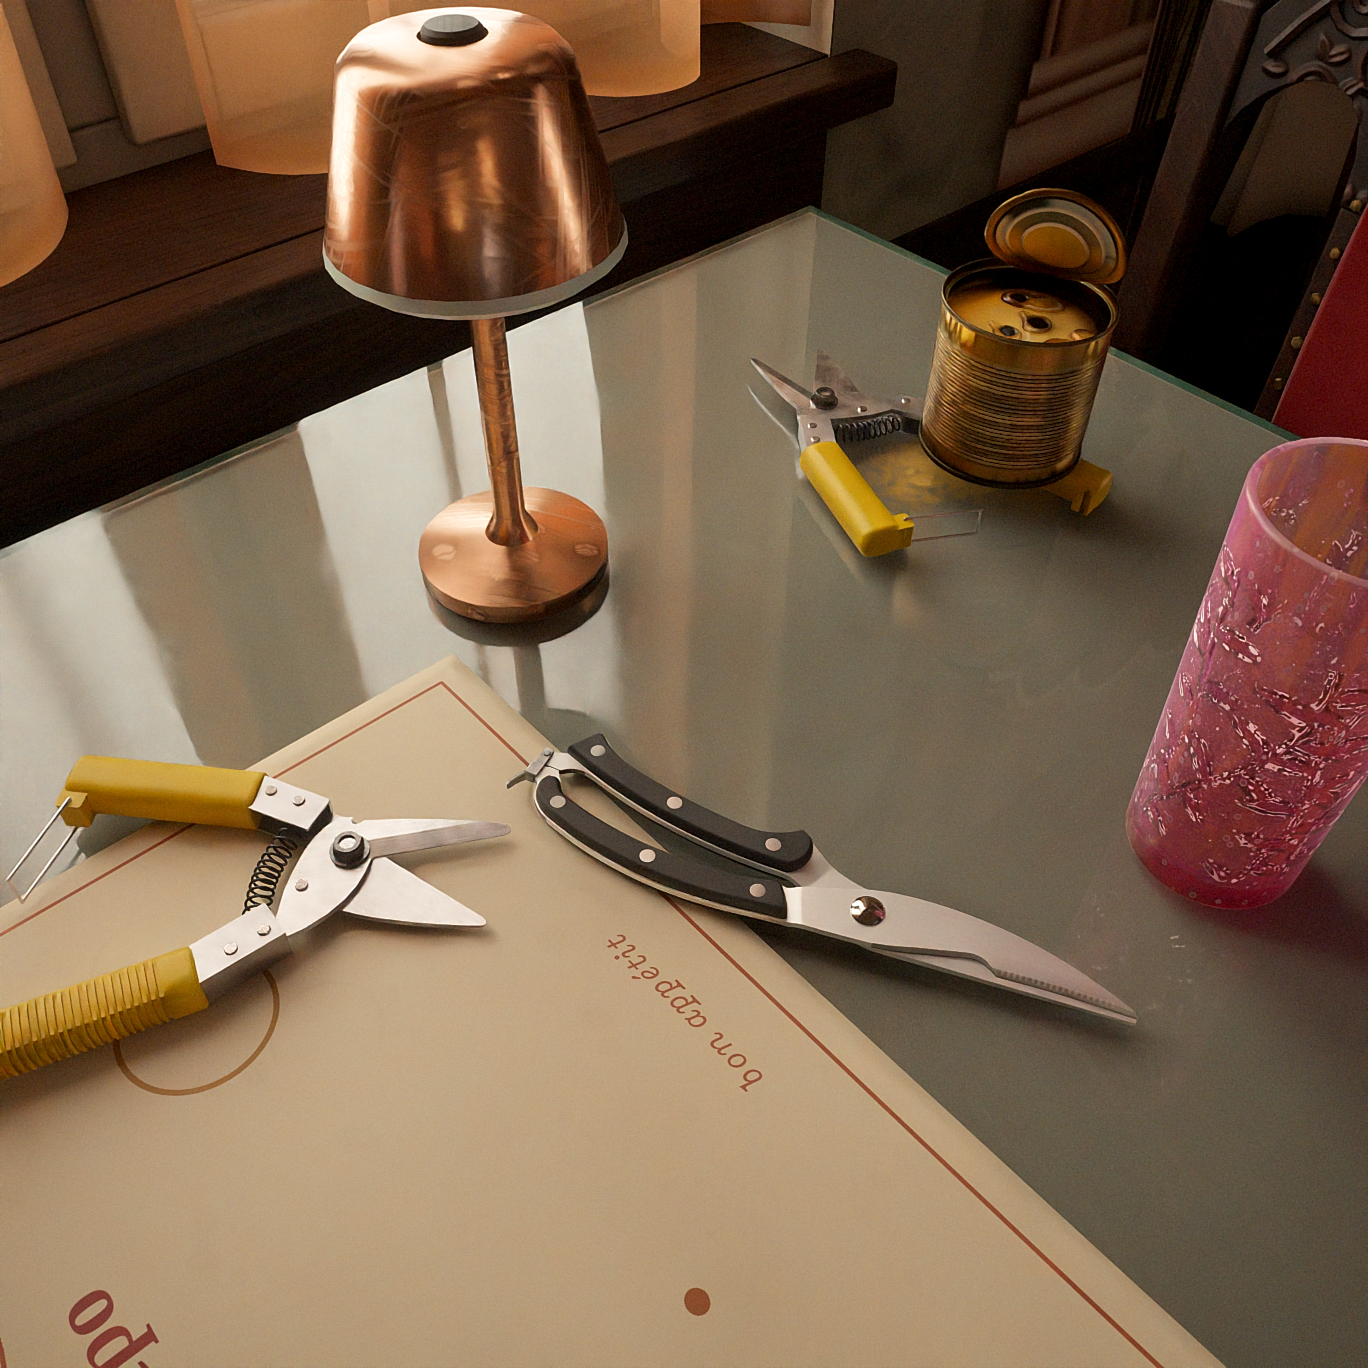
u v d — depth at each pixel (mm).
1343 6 699
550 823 451
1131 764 490
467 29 394
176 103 740
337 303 697
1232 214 1303
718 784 482
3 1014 384
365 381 790
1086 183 1249
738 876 430
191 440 728
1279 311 1833
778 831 466
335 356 764
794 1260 350
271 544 585
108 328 632
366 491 614
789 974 416
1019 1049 404
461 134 384
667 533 591
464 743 488
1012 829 467
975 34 1011
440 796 469
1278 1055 402
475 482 619
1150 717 508
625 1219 358
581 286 425
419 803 467
